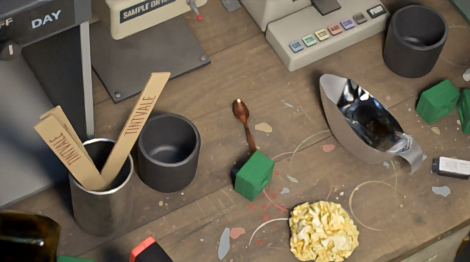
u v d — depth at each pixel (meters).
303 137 1.784
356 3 1.879
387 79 1.853
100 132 1.762
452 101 1.795
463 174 1.754
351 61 1.867
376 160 1.735
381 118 1.750
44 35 1.396
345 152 1.775
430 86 1.852
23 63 1.805
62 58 1.582
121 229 1.675
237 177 1.688
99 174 1.576
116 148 1.567
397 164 1.770
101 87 1.806
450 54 1.888
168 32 1.861
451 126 1.814
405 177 1.759
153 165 1.643
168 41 1.852
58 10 1.372
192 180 1.718
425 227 1.716
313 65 1.857
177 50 1.844
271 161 1.697
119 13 1.623
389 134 1.749
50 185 1.700
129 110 1.787
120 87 1.799
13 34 1.362
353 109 1.783
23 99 1.770
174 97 1.806
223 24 1.888
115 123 1.773
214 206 1.709
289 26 1.845
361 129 1.793
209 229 1.688
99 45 1.838
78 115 1.638
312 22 1.852
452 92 1.786
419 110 1.813
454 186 1.757
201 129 1.778
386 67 1.865
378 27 1.880
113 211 1.611
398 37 1.786
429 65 1.824
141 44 1.845
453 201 1.743
